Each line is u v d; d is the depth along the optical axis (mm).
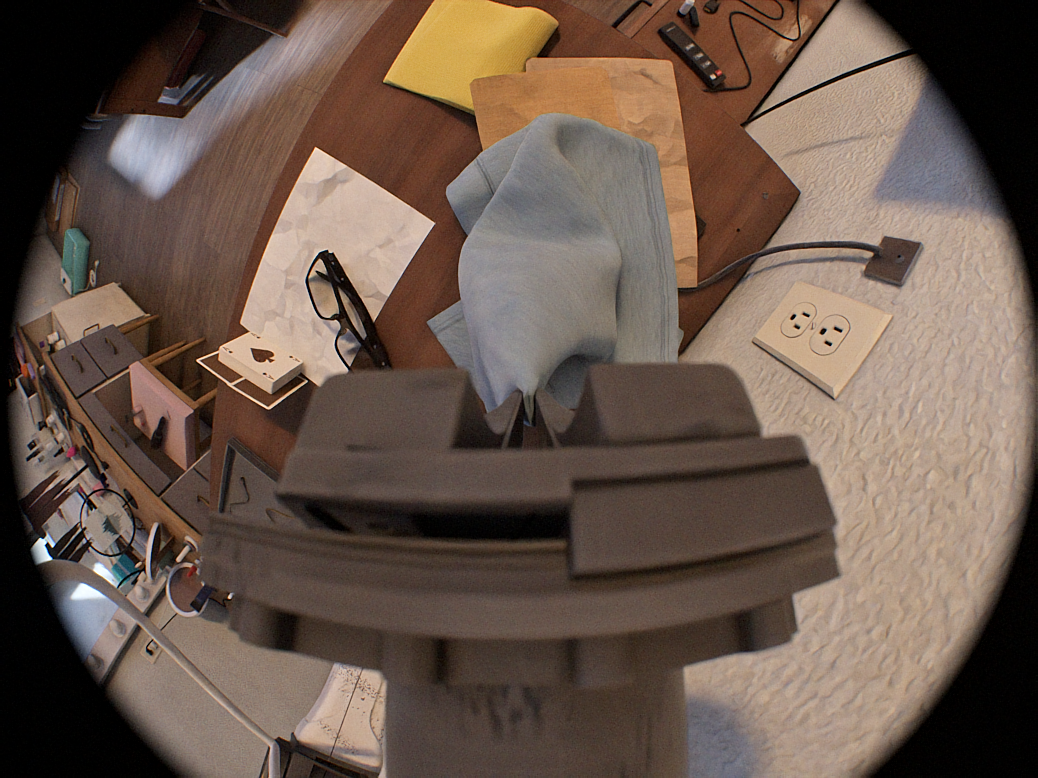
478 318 215
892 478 115
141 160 885
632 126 276
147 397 917
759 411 232
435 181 308
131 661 490
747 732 100
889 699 54
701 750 110
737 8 388
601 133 269
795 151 329
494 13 222
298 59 806
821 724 73
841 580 114
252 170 995
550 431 88
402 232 329
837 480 147
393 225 326
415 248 336
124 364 905
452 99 260
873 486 124
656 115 268
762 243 312
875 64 125
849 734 58
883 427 132
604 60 246
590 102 267
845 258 203
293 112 908
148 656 563
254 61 777
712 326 346
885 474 120
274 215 318
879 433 133
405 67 250
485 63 239
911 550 87
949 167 101
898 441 119
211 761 435
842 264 205
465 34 232
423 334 373
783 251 286
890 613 81
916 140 134
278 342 382
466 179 287
